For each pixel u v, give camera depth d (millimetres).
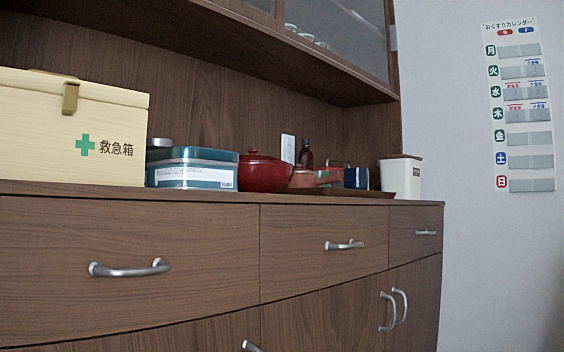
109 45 898
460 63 1495
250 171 781
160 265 503
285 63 1189
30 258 376
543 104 1279
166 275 530
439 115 1549
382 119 1636
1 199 351
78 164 484
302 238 775
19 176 414
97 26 844
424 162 1582
